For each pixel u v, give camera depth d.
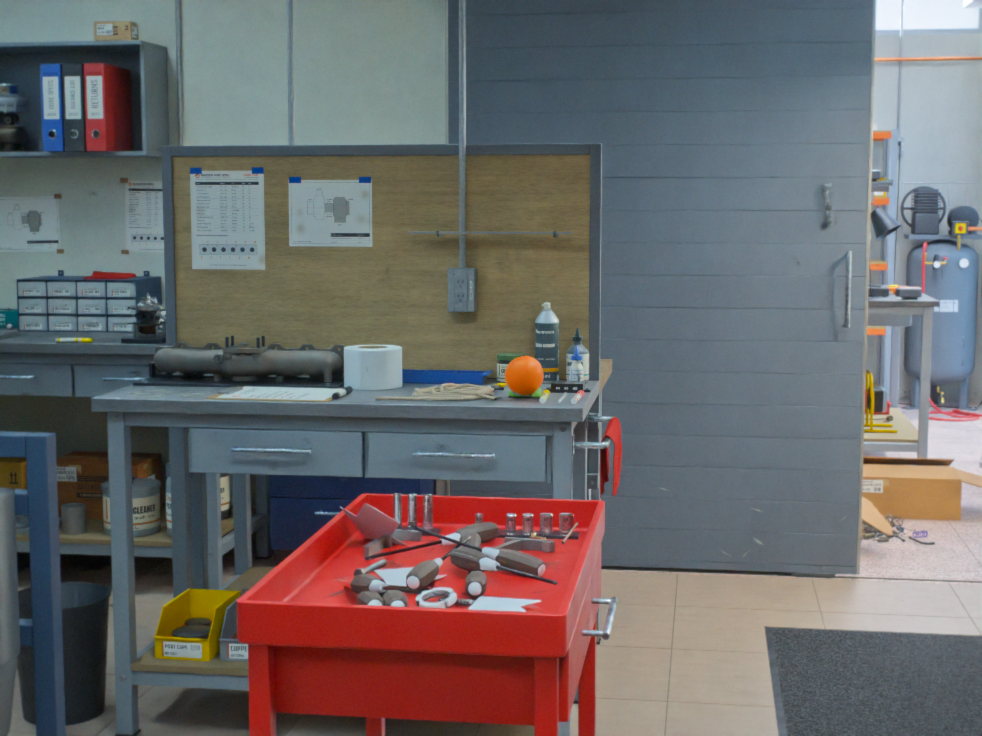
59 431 5.939
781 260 5.378
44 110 5.479
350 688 2.042
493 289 4.113
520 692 2.006
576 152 4.030
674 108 5.373
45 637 2.657
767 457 5.467
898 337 8.476
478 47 5.453
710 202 5.392
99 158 5.785
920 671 4.387
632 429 5.530
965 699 4.140
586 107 5.420
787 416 5.439
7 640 2.598
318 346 4.206
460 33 4.018
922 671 4.387
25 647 3.930
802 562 5.492
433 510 2.707
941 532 6.236
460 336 4.142
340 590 2.263
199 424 3.747
